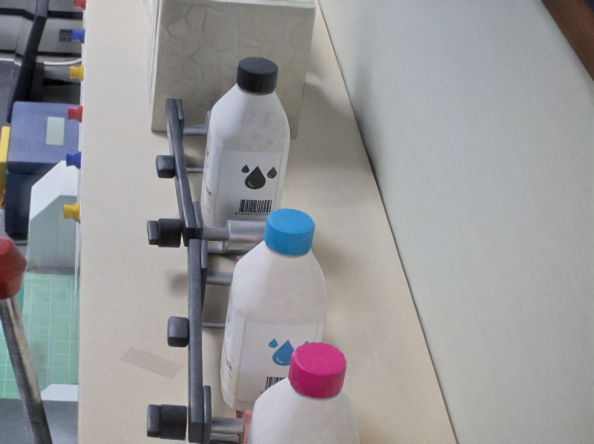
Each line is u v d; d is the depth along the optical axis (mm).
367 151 1223
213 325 966
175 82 1167
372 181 1169
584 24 655
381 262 1067
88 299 979
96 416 876
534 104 792
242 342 865
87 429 864
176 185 1049
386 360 964
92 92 1239
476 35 911
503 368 825
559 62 753
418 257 1034
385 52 1171
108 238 1047
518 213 812
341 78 1327
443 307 961
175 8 1128
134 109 1222
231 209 1057
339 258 1064
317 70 1335
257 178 1044
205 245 967
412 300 1030
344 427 745
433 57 1017
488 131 877
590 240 698
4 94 2046
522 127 812
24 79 1862
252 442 762
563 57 747
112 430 867
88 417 874
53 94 2098
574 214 722
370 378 945
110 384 904
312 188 1147
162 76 1162
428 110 1025
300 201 1127
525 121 807
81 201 1093
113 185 1111
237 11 1136
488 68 882
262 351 866
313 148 1204
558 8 692
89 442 854
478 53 905
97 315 965
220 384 919
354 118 1261
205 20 1137
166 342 949
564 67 745
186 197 1017
